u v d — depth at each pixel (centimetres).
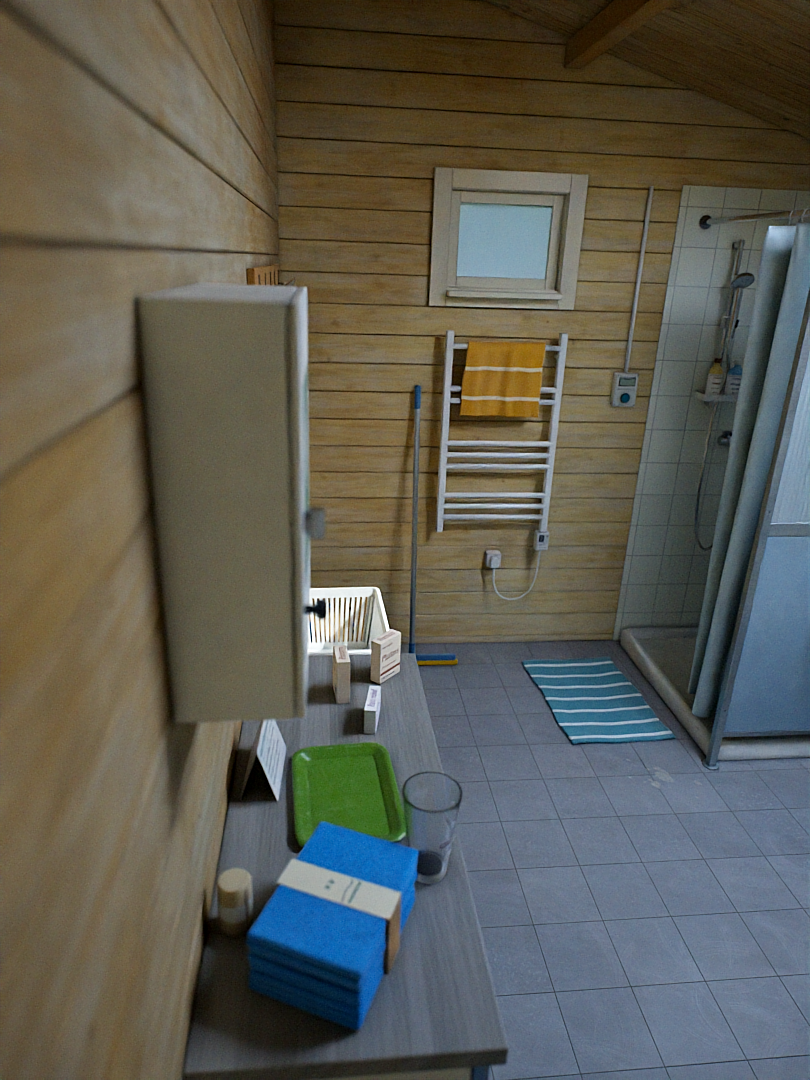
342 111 268.5
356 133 271.5
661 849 231.6
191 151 93.7
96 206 53.3
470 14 261.6
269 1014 90.3
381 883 97.7
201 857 97.9
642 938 200.6
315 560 330.5
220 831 115.8
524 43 266.5
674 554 346.7
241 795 124.7
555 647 351.7
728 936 202.2
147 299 64.1
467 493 318.2
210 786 105.9
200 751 97.3
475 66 267.6
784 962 195.1
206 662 77.3
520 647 350.6
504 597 338.9
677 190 290.1
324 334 295.9
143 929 67.1
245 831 118.8
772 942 200.8
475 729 287.8
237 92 143.6
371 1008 91.4
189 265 90.7
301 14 256.6
